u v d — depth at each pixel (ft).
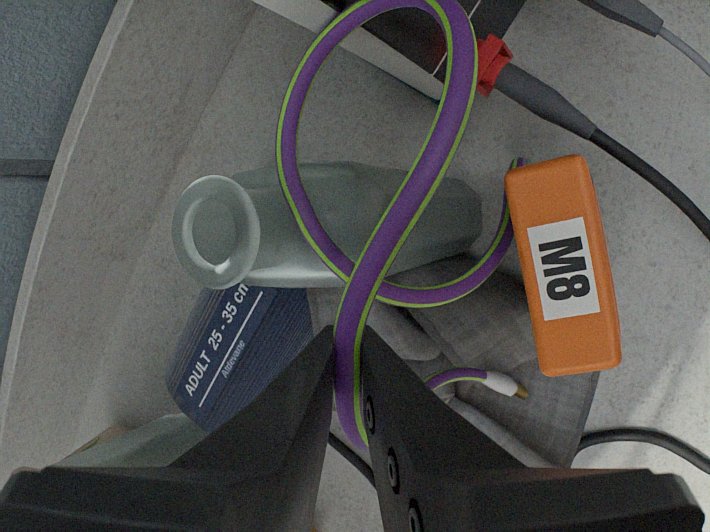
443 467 0.233
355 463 1.084
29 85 0.867
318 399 0.321
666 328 0.809
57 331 1.251
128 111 1.016
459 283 0.571
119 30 0.867
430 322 0.861
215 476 0.192
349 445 1.122
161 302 1.336
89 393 1.553
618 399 0.857
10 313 1.189
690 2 0.719
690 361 0.793
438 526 0.197
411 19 0.576
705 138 0.744
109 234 1.204
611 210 0.833
